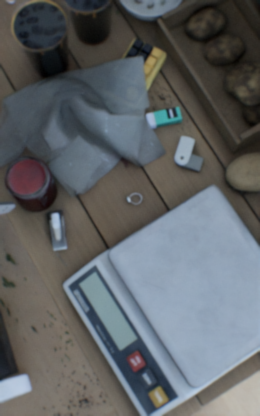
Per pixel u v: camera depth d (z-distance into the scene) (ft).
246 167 3.404
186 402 3.238
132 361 3.112
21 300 6.192
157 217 3.486
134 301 3.137
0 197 3.526
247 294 3.069
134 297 3.072
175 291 3.077
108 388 3.260
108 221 3.484
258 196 3.510
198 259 3.116
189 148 3.544
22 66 3.728
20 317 6.150
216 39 3.602
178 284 3.086
